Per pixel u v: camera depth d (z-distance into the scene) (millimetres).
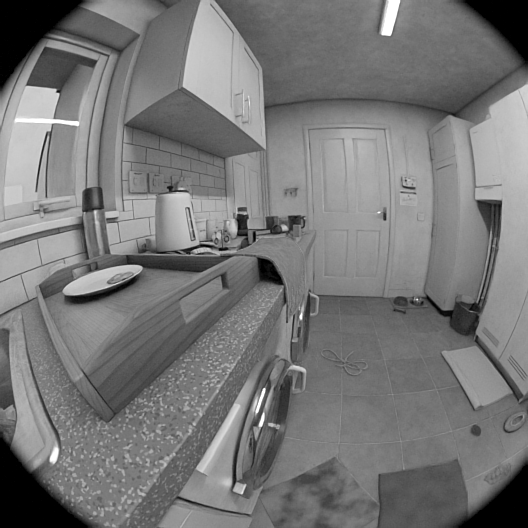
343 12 403
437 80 753
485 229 1075
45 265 265
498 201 758
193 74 375
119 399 82
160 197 486
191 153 855
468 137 894
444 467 259
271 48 832
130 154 513
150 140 587
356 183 1835
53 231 286
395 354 1145
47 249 271
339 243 2065
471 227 1137
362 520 190
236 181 1459
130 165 526
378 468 419
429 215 1653
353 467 463
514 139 358
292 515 276
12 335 86
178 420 86
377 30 485
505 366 500
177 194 514
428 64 617
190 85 382
